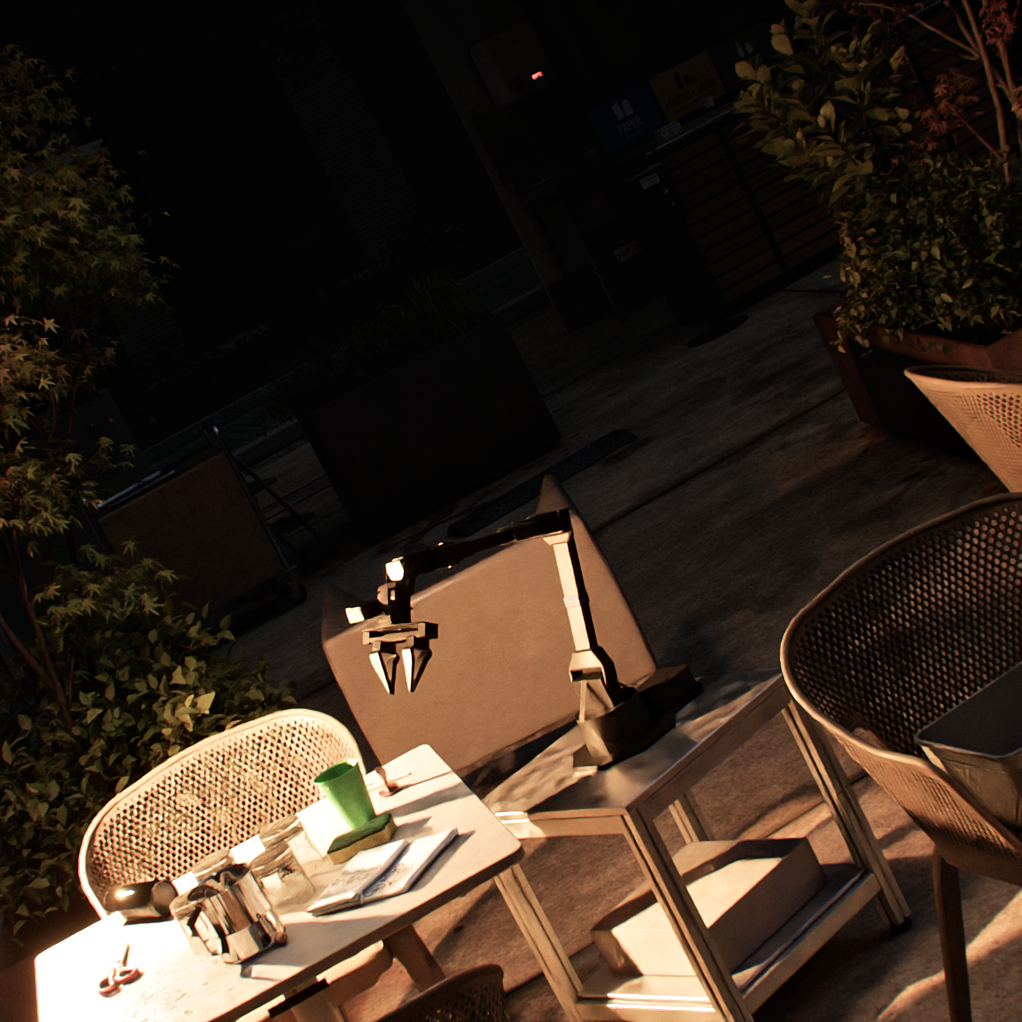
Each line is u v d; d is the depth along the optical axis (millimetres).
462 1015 2866
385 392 10517
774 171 11858
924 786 3537
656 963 4198
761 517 7671
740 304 11875
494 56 13656
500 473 10718
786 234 11892
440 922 5485
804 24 12509
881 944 4239
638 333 12836
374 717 5471
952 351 6614
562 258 14161
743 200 11811
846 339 7756
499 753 5543
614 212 14253
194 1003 3390
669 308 13171
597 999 4268
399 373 10520
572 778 4151
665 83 12274
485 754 5510
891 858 4584
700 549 7661
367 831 3707
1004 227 6381
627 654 5491
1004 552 3656
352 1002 5257
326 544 10764
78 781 5542
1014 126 12319
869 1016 3992
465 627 5449
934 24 12109
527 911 4268
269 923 3481
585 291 14213
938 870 3490
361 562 10343
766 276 11867
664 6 14298
